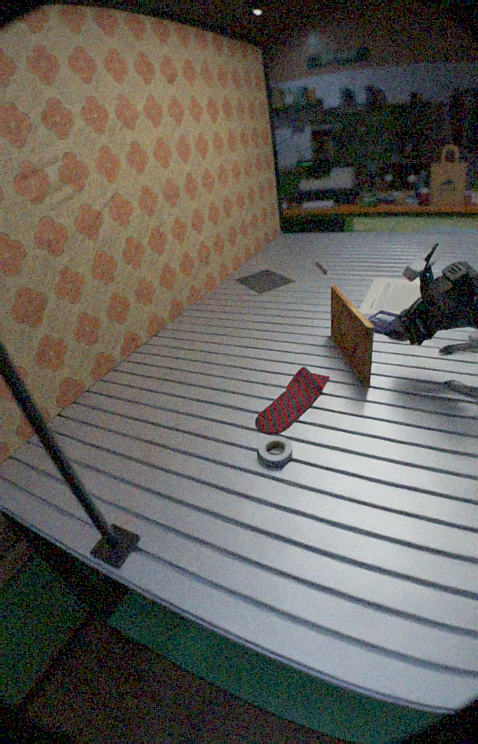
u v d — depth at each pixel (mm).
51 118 742
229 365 963
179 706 996
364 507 553
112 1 774
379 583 452
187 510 599
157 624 1026
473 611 396
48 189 773
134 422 817
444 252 1448
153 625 1024
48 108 730
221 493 618
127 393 920
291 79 5214
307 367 897
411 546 495
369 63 4638
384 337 961
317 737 870
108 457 734
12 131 671
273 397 818
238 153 1505
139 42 916
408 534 502
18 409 788
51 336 843
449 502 532
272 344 1019
